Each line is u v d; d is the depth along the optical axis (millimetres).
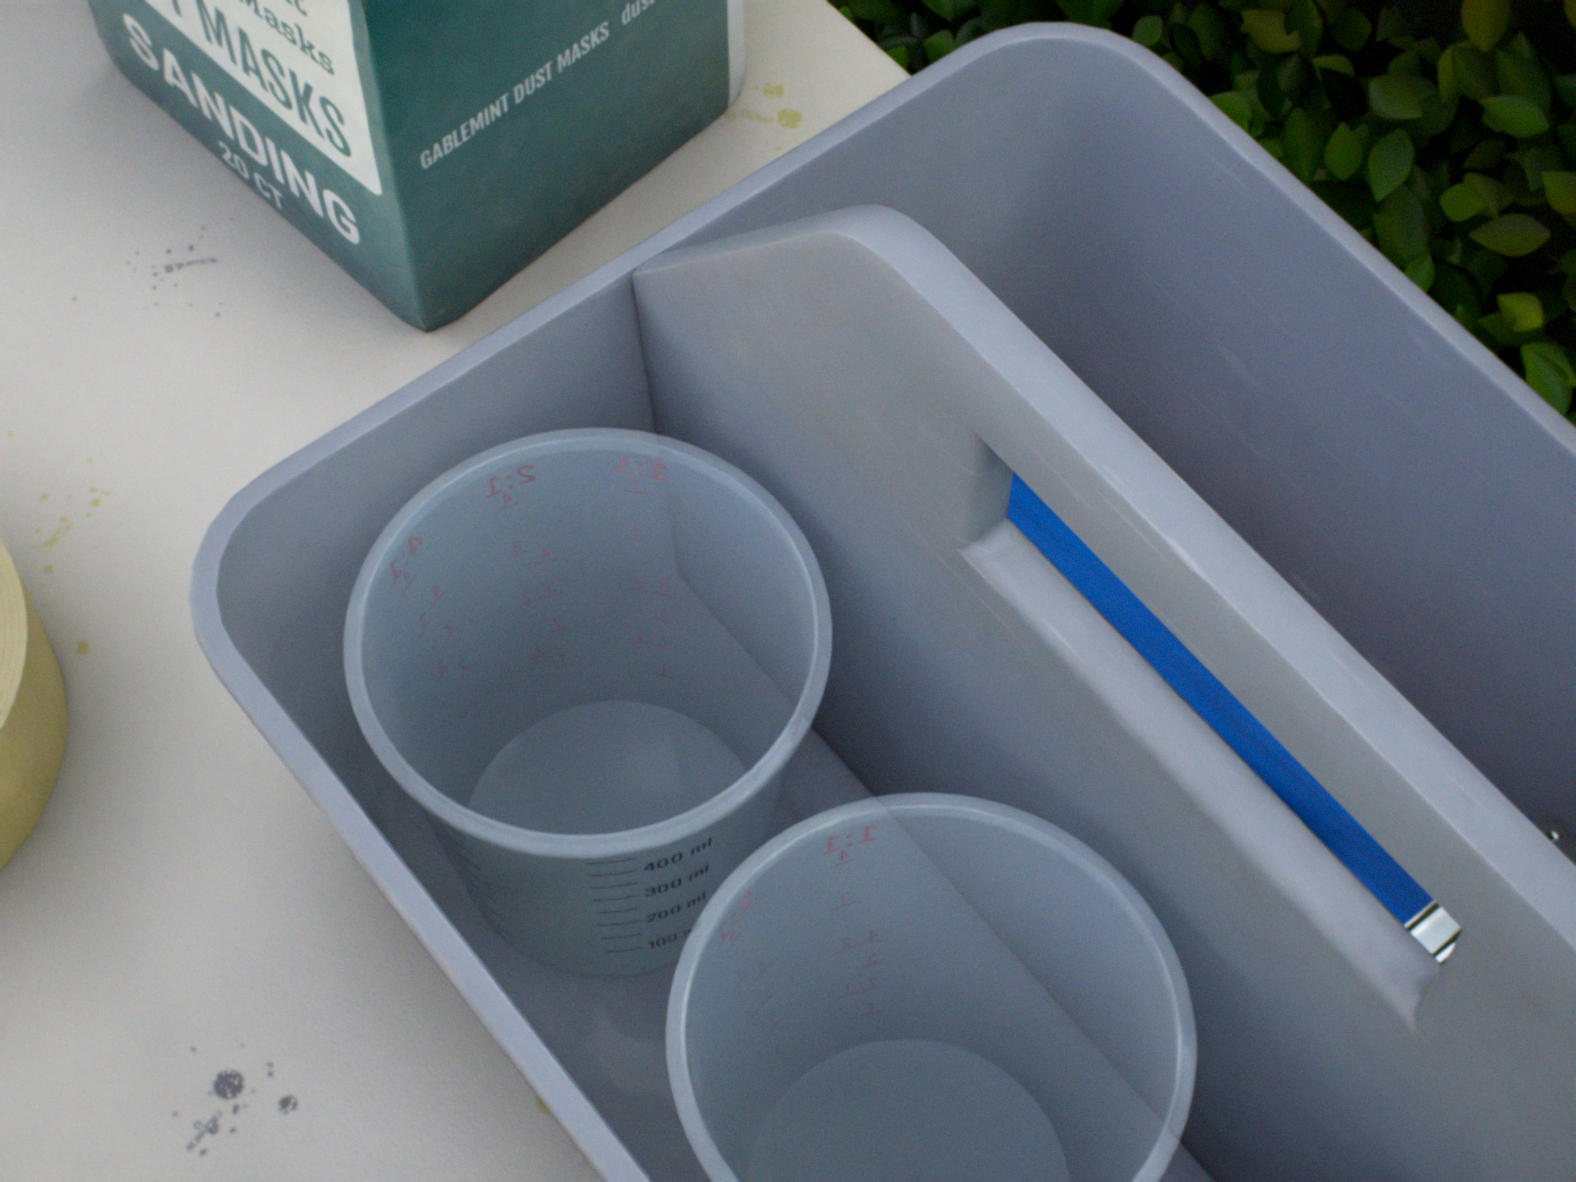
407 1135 610
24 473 700
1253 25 1207
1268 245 612
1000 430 473
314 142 683
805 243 498
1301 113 1218
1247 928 505
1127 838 530
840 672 617
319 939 634
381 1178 604
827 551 579
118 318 725
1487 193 1162
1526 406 570
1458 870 423
